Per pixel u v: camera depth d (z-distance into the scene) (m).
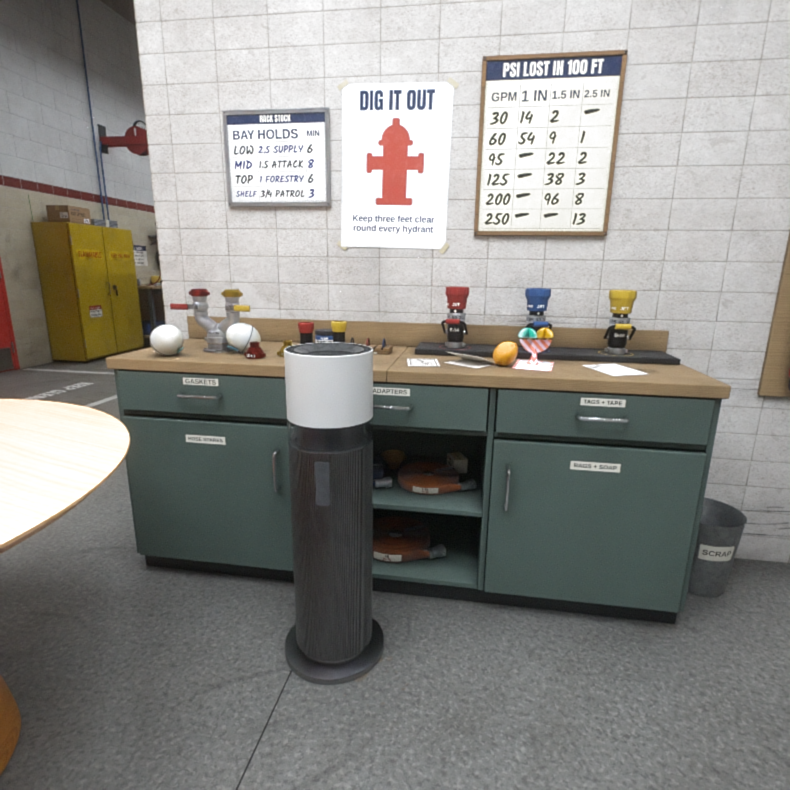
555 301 1.961
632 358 1.764
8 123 5.378
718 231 1.817
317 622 1.424
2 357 5.433
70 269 5.765
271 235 2.071
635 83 1.745
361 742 1.257
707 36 1.681
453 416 1.583
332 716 1.328
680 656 1.556
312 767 1.192
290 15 1.861
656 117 1.761
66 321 5.936
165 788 1.139
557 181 1.846
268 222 2.060
